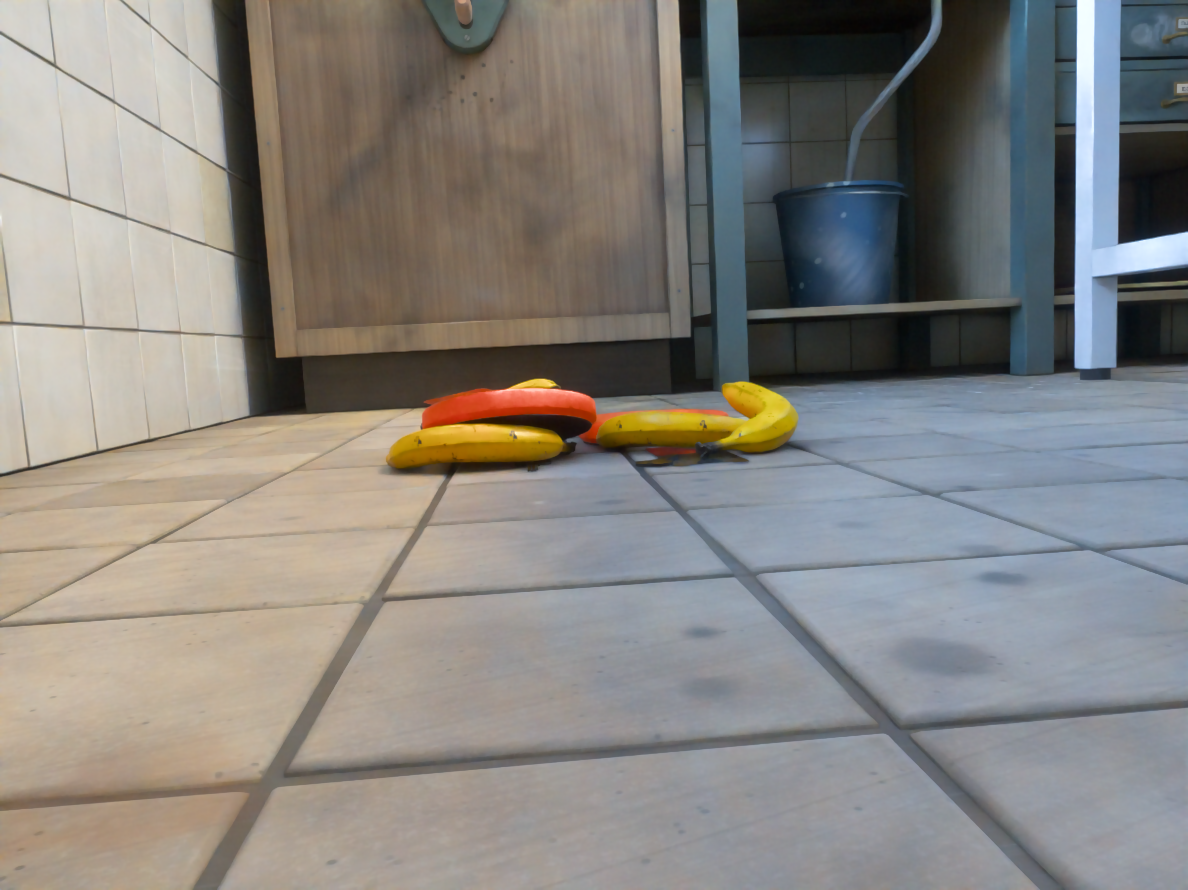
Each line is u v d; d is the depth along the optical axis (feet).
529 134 5.490
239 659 0.984
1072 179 7.630
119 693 0.899
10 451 3.000
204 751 0.752
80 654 1.031
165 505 2.116
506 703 0.822
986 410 3.576
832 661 0.911
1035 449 2.355
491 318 5.585
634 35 5.480
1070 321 8.074
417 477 2.401
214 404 4.985
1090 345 5.045
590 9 5.443
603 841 0.583
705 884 0.531
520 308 5.593
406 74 5.397
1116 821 0.578
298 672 0.933
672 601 1.125
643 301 5.650
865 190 6.214
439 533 1.623
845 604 1.071
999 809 0.603
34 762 0.748
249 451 3.368
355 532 1.675
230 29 5.668
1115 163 4.944
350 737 0.765
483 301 5.570
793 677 0.851
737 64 5.563
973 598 1.068
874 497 1.797
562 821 0.611
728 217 5.655
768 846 0.568
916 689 0.806
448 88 5.424
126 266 3.968
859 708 0.773
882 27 7.339
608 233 5.589
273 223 5.385
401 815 0.630
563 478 2.257
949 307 5.879
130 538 1.717
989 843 0.559
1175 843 0.550
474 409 2.451
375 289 5.511
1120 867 0.529
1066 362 7.720
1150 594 1.048
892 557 1.282
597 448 2.884
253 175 5.983
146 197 4.226
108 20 3.929
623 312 5.647
